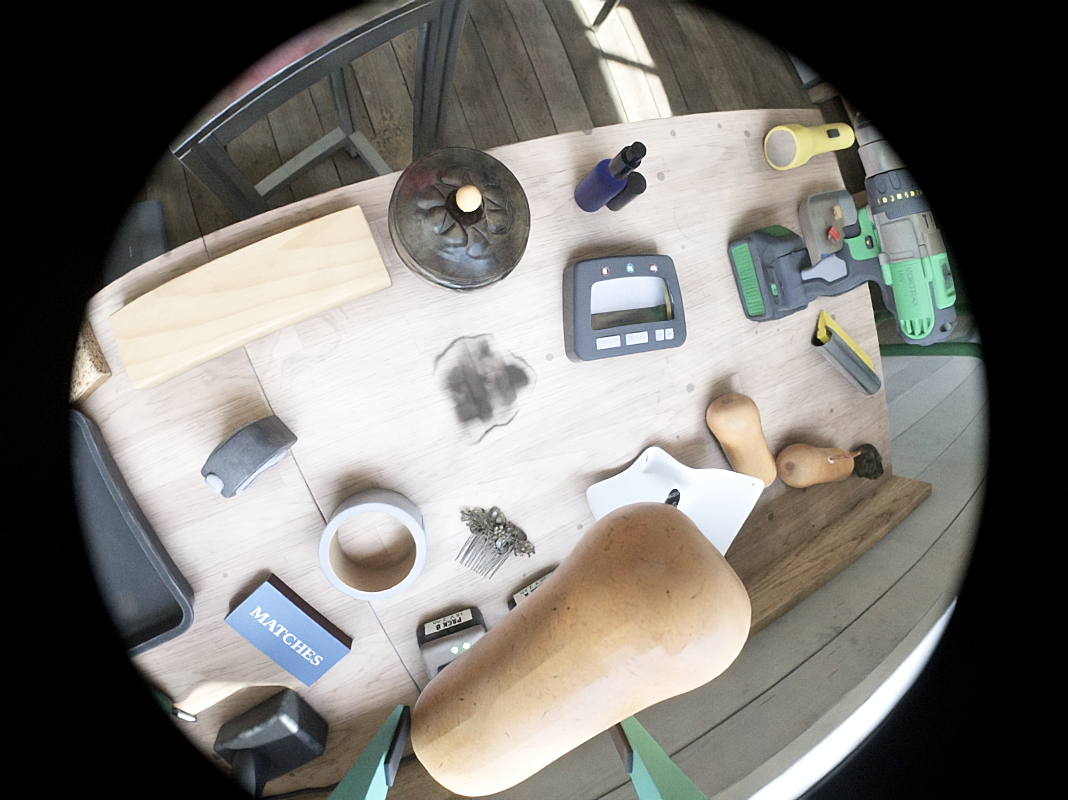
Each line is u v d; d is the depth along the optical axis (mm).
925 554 456
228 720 369
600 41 1253
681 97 1366
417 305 376
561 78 1238
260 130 1017
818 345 519
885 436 594
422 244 313
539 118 1238
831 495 569
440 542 411
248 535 358
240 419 345
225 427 342
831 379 539
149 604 333
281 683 382
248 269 306
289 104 1027
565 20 1209
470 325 392
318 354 357
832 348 494
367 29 322
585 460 445
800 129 416
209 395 334
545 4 1181
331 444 370
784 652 427
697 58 1363
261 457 300
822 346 496
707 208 449
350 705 406
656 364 455
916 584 422
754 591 511
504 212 318
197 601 350
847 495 581
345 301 349
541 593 126
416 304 375
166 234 984
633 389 450
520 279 399
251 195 441
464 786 120
